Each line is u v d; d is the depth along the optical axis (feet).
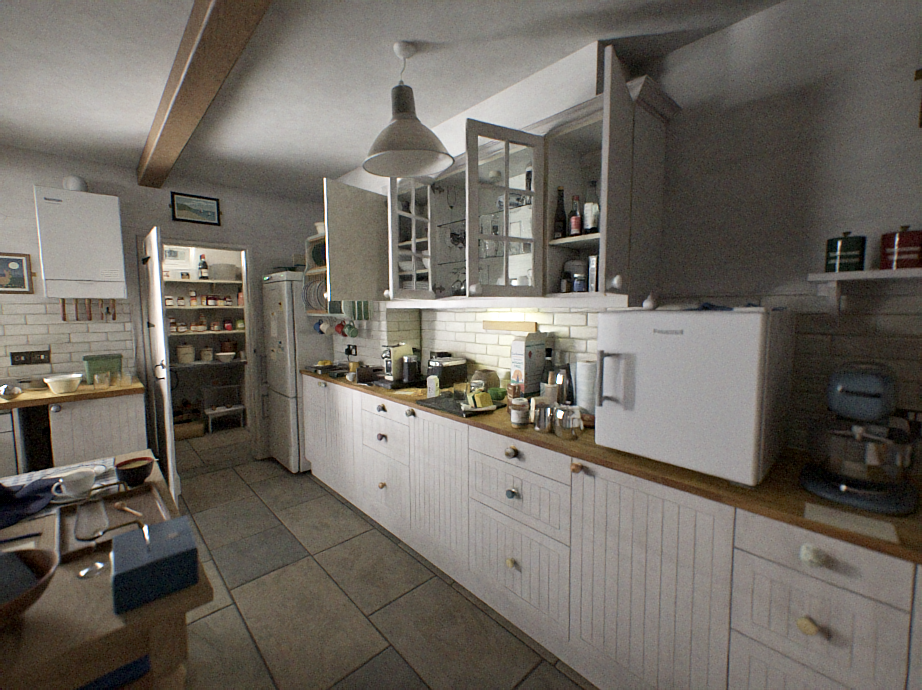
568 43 5.282
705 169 5.272
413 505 7.331
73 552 3.523
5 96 6.603
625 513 4.348
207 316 15.985
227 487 10.453
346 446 9.192
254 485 10.551
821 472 3.820
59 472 5.273
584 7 4.656
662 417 4.092
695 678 3.937
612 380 4.461
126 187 9.864
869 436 3.461
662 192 5.636
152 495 4.668
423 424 6.958
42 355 9.019
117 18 4.822
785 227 4.712
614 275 4.412
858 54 4.216
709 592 3.793
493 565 5.897
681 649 4.014
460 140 7.185
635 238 5.147
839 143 4.348
